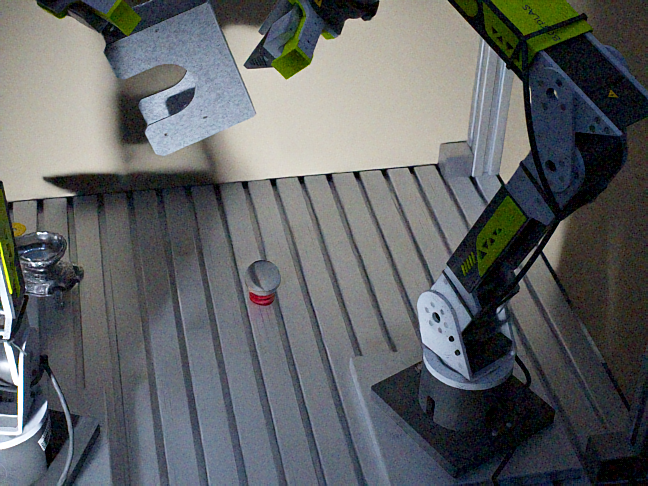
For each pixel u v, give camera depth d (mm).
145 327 1401
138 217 1554
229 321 1396
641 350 1261
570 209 1013
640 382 1177
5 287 1039
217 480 1202
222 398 1295
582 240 1390
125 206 1573
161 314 1402
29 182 1561
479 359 1180
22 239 1413
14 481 1135
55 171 1559
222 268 1475
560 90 931
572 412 1294
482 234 1075
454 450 1201
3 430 1106
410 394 1263
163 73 1503
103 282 1447
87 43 1457
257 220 1562
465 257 1110
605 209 1317
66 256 1484
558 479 1212
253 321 1397
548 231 1001
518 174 1014
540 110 957
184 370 1345
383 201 1600
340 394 1306
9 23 1421
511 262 1147
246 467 1217
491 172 1654
